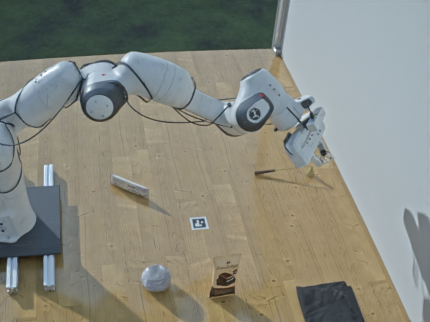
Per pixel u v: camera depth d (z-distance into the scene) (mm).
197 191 2084
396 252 1810
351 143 2096
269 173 2179
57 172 2101
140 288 1762
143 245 1887
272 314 1727
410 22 1625
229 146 2274
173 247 1890
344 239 1966
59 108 1585
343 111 2144
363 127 1991
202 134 2315
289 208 2055
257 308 1740
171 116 2385
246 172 2174
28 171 2093
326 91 2286
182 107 1651
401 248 1777
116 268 1810
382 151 1867
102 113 1524
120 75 1550
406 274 1751
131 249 1870
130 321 1673
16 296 1698
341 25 2094
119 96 1529
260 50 2812
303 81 2525
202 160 2205
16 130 1659
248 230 1967
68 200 2004
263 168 2197
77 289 1739
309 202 2084
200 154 2228
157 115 2383
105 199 2022
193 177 2134
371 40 1876
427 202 1614
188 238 1923
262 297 1771
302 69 2525
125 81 1551
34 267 1784
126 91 1544
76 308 1689
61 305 1691
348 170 2137
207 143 2278
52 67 1556
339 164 2214
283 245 1929
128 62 1543
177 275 1809
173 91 1571
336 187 2150
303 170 2205
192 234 1937
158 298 1741
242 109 1635
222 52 2772
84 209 1980
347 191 2139
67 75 1537
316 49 2350
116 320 1672
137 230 1931
